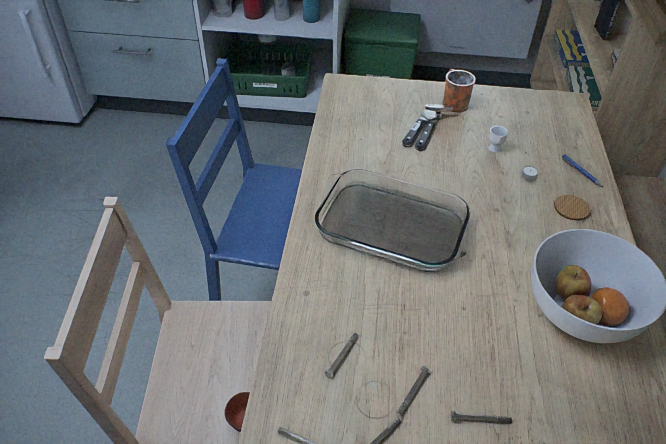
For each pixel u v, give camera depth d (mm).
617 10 2232
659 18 1775
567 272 1222
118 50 2599
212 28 2528
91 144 2773
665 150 2135
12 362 1964
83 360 1129
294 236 1366
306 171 1527
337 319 1207
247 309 1585
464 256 1333
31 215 2441
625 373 1133
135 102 2923
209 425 1357
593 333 1088
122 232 1346
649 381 1122
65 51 2636
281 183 1939
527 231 1391
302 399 1083
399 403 1081
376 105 1739
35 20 2448
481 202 1458
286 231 1788
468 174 1530
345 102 1747
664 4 1801
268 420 1053
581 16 2458
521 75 3123
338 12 2426
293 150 2770
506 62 3089
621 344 1178
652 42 1683
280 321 1201
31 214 2445
